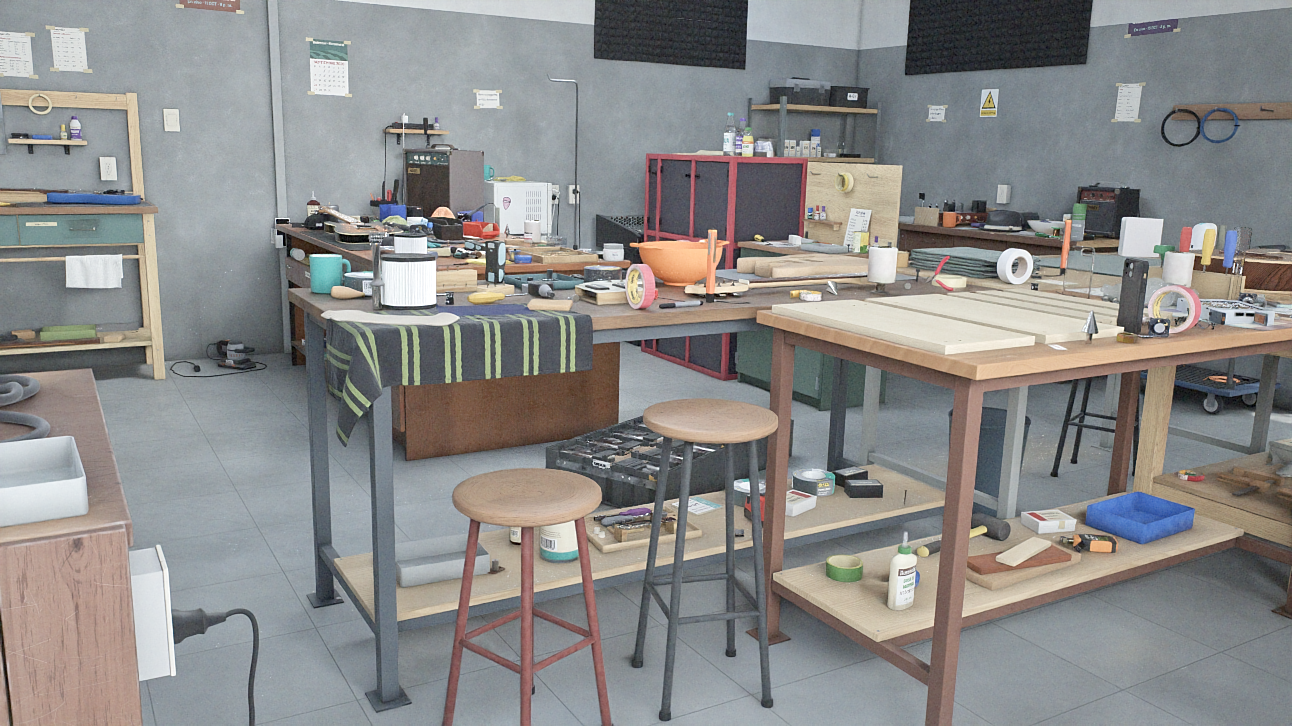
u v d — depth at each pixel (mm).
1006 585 2555
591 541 2756
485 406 4168
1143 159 5847
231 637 2580
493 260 2863
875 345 2157
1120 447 3285
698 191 5668
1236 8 5331
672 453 3760
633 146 6941
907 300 2622
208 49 5519
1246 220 5377
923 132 7269
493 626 2197
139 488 3647
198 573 2952
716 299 2674
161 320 5654
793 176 5585
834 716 2294
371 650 2534
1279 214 5232
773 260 3207
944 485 3424
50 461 863
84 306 5450
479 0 6216
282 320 5984
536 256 4204
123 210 5021
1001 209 6737
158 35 5387
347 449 4173
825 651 2592
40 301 5342
